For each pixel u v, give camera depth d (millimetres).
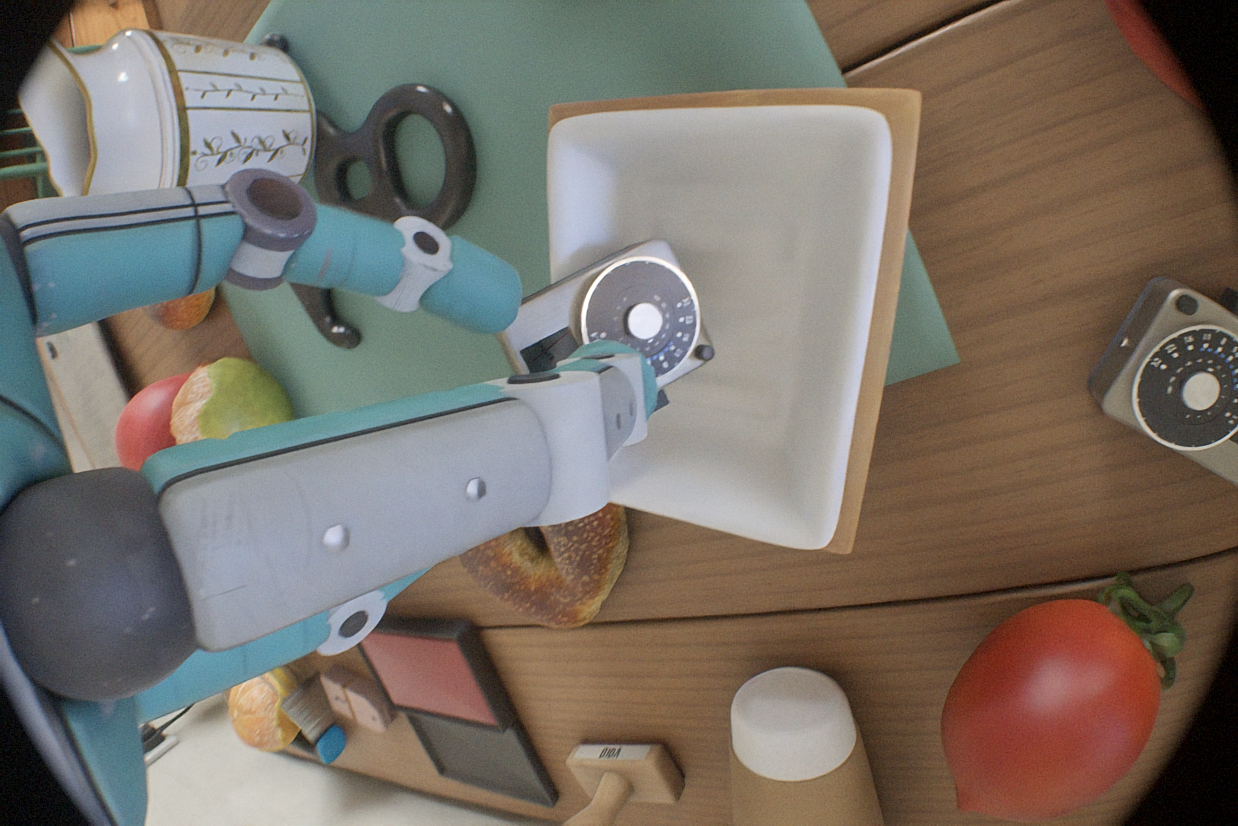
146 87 173
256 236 85
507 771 367
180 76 180
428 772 432
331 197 246
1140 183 130
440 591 331
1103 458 156
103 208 67
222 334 348
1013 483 171
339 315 287
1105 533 162
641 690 281
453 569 317
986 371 164
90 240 64
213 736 741
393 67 222
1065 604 157
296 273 95
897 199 129
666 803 307
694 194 164
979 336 162
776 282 163
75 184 193
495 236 228
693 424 190
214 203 80
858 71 153
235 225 82
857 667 220
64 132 190
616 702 294
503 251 228
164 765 701
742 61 165
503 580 261
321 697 456
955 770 151
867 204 122
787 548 216
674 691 271
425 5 206
